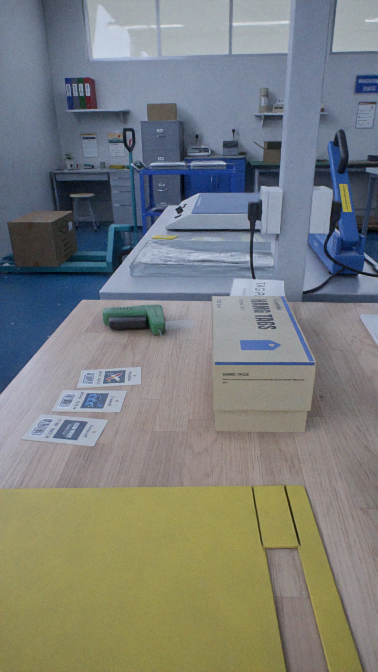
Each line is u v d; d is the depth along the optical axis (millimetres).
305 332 757
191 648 289
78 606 316
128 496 413
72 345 722
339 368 639
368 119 5567
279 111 5448
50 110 5593
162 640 294
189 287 1052
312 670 278
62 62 5526
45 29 5382
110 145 5913
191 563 347
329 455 466
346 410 542
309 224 855
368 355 675
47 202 5555
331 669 276
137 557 353
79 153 5988
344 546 363
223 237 1560
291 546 361
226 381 474
